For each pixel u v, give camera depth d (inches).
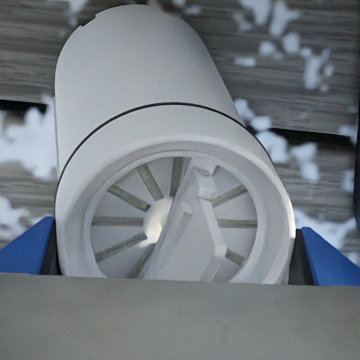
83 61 12.13
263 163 9.49
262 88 14.11
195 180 9.44
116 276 10.28
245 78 14.02
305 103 14.28
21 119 13.91
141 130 9.45
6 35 13.37
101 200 9.92
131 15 12.89
